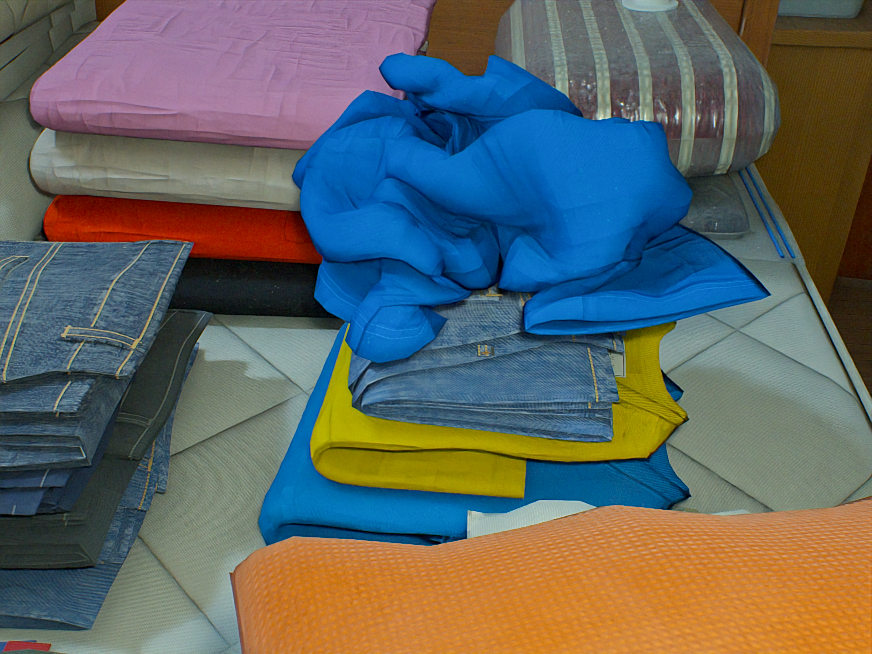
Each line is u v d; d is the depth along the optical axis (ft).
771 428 2.849
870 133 5.585
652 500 2.251
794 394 2.992
